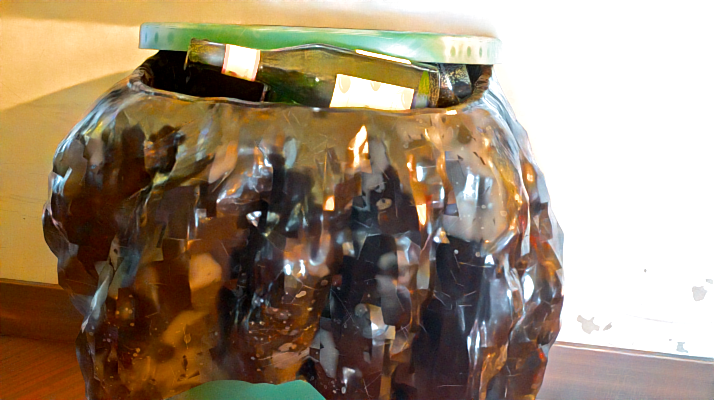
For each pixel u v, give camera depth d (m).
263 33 1.257
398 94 1.192
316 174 1.170
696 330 1.593
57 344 1.765
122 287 1.216
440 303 1.198
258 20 1.574
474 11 1.517
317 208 1.163
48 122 1.678
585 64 1.511
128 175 1.218
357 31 1.245
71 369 1.701
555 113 1.538
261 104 1.200
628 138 1.530
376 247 1.172
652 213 1.555
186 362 1.252
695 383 1.602
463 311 1.192
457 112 1.198
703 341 1.596
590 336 1.624
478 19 1.519
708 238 1.551
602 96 1.520
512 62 1.528
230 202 1.182
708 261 1.560
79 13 1.619
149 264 1.199
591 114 1.530
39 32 1.638
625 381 1.620
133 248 1.219
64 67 1.647
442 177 1.169
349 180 1.171
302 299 1.187
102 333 1.249
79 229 1.252
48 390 1.648
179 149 1.201
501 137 1.202
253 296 1.206
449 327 1.198
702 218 1.544
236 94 1.464
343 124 1.180
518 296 1.184
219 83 1.454
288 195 1.178
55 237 1.293
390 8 1.536
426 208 1.162
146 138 1.207
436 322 1.206
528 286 1.244
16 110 1.681
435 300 1.198
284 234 1.175
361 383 1.218
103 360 1.257
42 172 1.704
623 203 1.558
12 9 1.635
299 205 1.171
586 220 1.574
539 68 1.524
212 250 1.200
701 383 1.600
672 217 1.551
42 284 1.750
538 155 1.559
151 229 1.203
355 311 1.193
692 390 1.606
